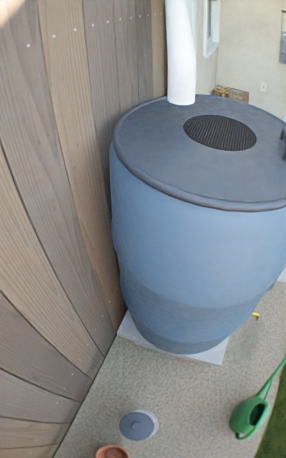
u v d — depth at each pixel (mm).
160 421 1034
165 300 681
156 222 514
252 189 458
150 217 517
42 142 479
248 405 922
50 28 371
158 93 1025
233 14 2044
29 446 621
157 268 604
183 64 494
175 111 672
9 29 290
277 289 1508
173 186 469
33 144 456
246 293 613
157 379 1201
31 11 308
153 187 480
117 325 1341
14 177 433
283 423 899
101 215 830
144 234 563
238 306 666
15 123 394
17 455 539
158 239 541
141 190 511
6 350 493
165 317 759
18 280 508
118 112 745
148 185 487
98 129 668
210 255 506
